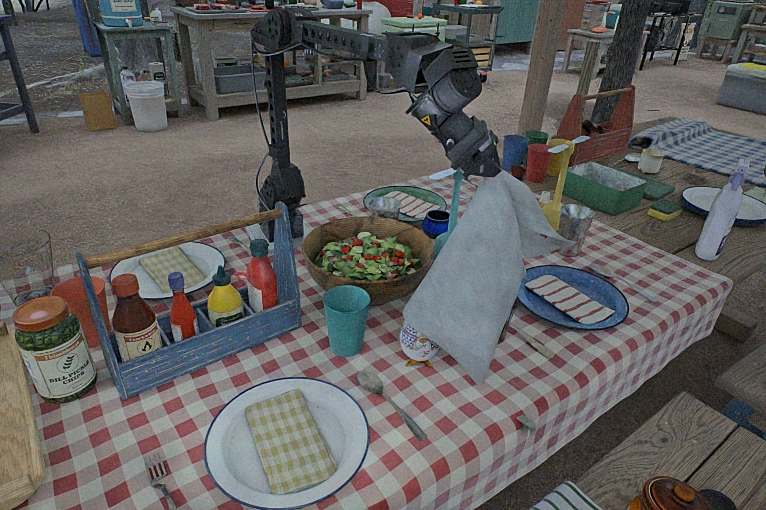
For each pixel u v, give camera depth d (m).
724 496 1.053
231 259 1.319
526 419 0.901
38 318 0.820
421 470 0.801
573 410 1.001
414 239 1.258
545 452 1.010
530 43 8.737
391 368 0.999
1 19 3.845
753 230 1.589
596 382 1.015
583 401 1.007
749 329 2.278
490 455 0.858
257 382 0.953
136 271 1.246
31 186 3.429
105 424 0.857
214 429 0.832
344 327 0.972
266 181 1.298
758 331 2.389
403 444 0.845
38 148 4.039
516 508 1.575
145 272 1.244
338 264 1.135
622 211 1.653
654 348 1.160
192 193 3.438
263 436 0.833
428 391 0.951
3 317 1.081
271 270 1.012
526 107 4.344
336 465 0.803
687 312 1.208
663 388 2.044
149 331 0.903
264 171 3.821
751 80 5.878
